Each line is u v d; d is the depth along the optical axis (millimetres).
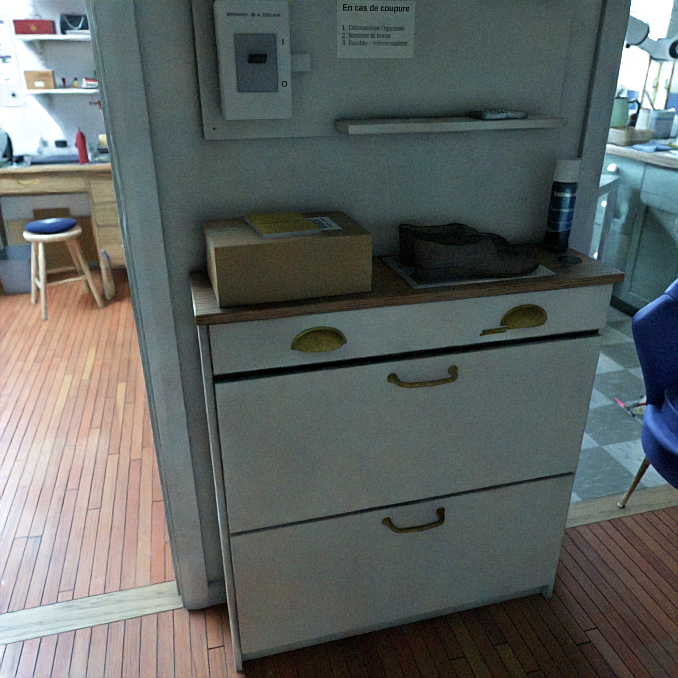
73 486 2055
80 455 2214
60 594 1642
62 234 3273
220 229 1106
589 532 1852
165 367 1295
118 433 2343
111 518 1912
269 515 1246
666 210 2956
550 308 1214
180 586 1570
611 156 3285
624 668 1440
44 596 1636
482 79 1215
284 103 1072
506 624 1552
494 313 1185
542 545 1504
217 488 1208
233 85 1039
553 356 1267
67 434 2340
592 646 1494
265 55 1010
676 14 3249
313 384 1145
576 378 1308
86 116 3904
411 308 1133
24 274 3679
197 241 1220
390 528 1314
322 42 1112
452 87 1206
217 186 1186
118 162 1122
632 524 1883
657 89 3581
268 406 1140
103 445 2271
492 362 1232
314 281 1083
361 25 1116
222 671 1435
